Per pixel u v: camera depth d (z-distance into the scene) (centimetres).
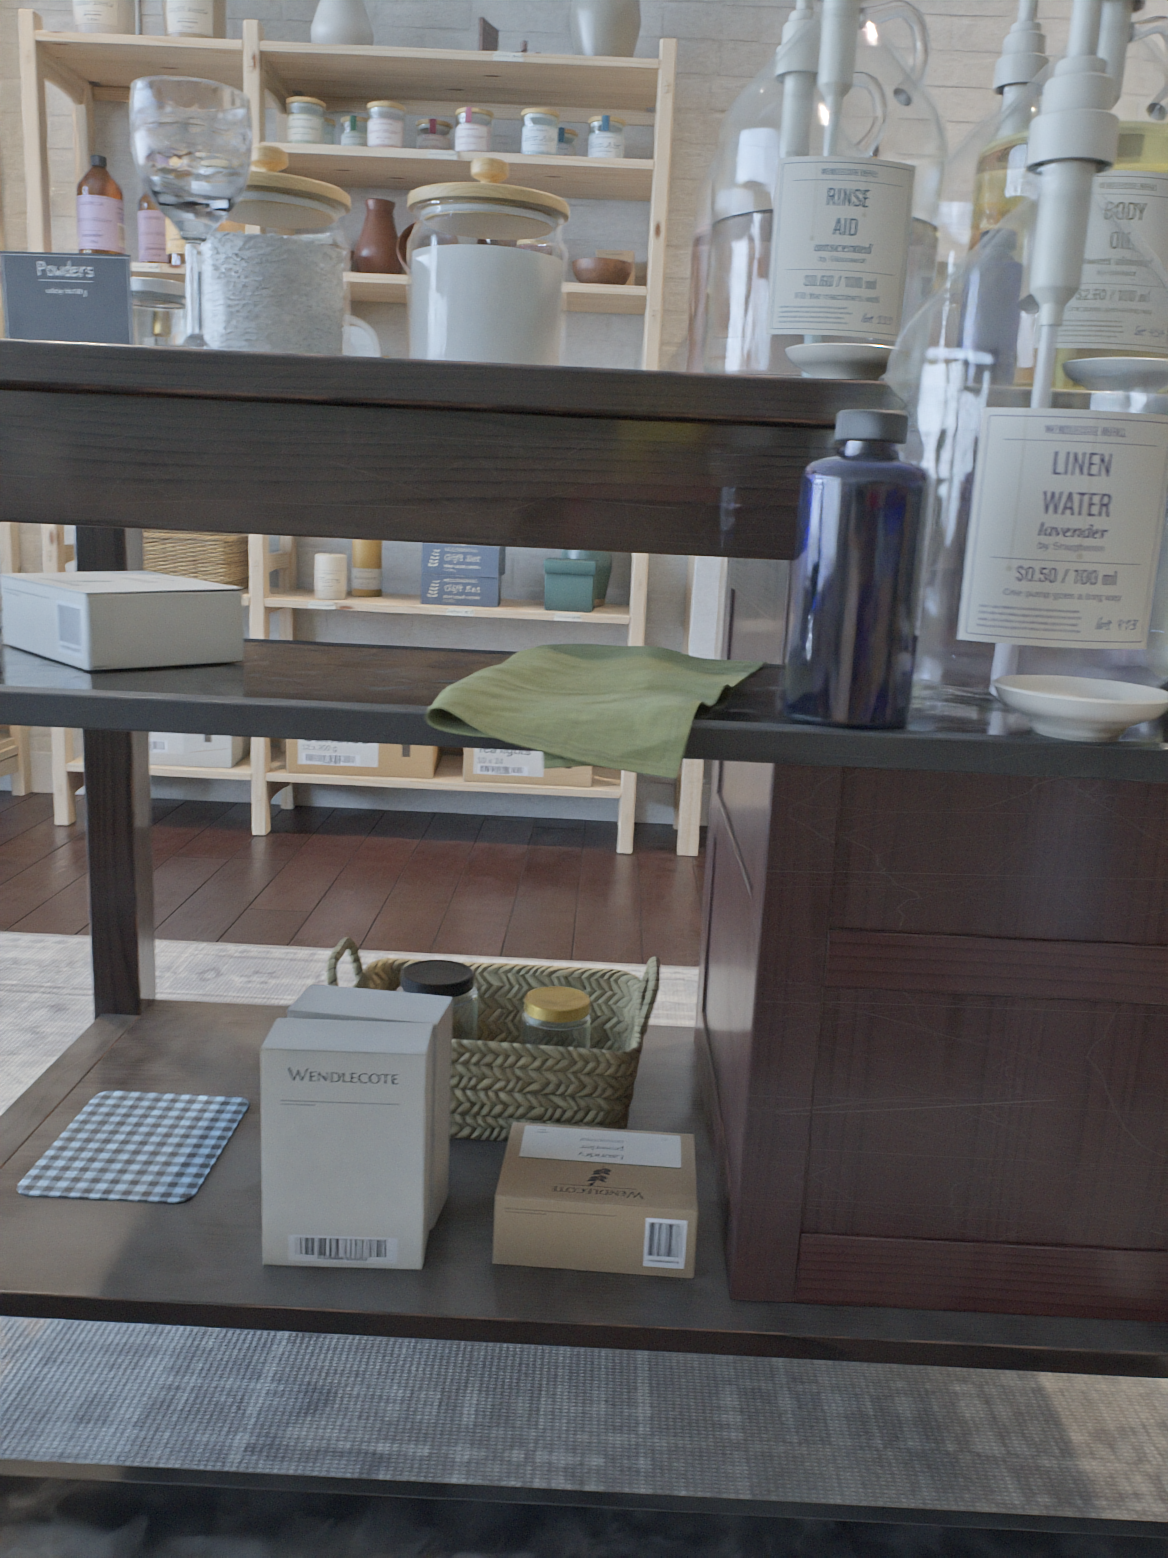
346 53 261.0
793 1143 96.1
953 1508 106.5
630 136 292.1
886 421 56.2
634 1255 101.4
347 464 82.5
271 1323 96.0
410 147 293.4
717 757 57.5
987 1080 95.1
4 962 213.3
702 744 57.3
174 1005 148.8
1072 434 60.6
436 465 82.4
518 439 81.9
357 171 278.9
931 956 92.7
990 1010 93.9
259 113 264.0
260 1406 114.3
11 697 57.4
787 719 60.0
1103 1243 97.8
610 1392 118.2
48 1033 187.4
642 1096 131.9
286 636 312.7
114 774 139.7
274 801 326.6
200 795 326.6
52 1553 85.7
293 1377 118.2
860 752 57.3
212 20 268.2
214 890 256.8
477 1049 118.0
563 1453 110.4
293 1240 100.2
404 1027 101.3
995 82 107.9
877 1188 97.2
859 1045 94.7
